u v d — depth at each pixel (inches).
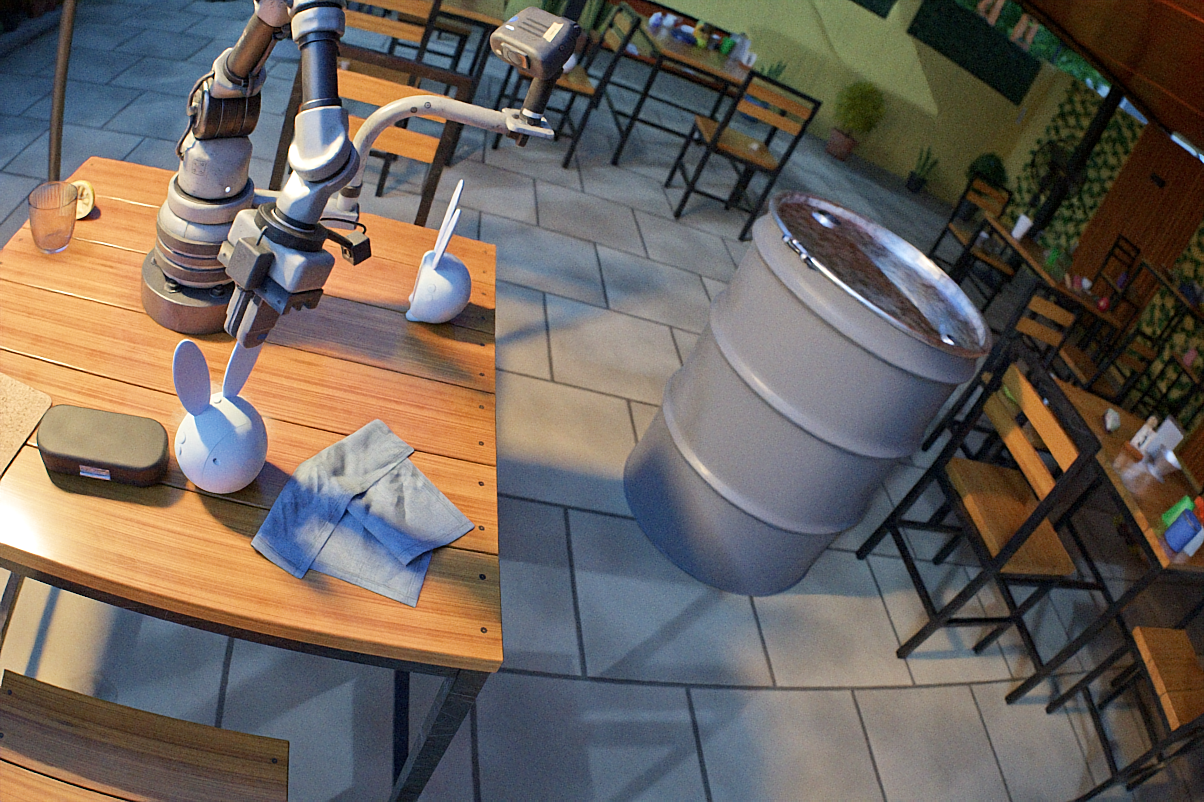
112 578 22.22
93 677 41.25
